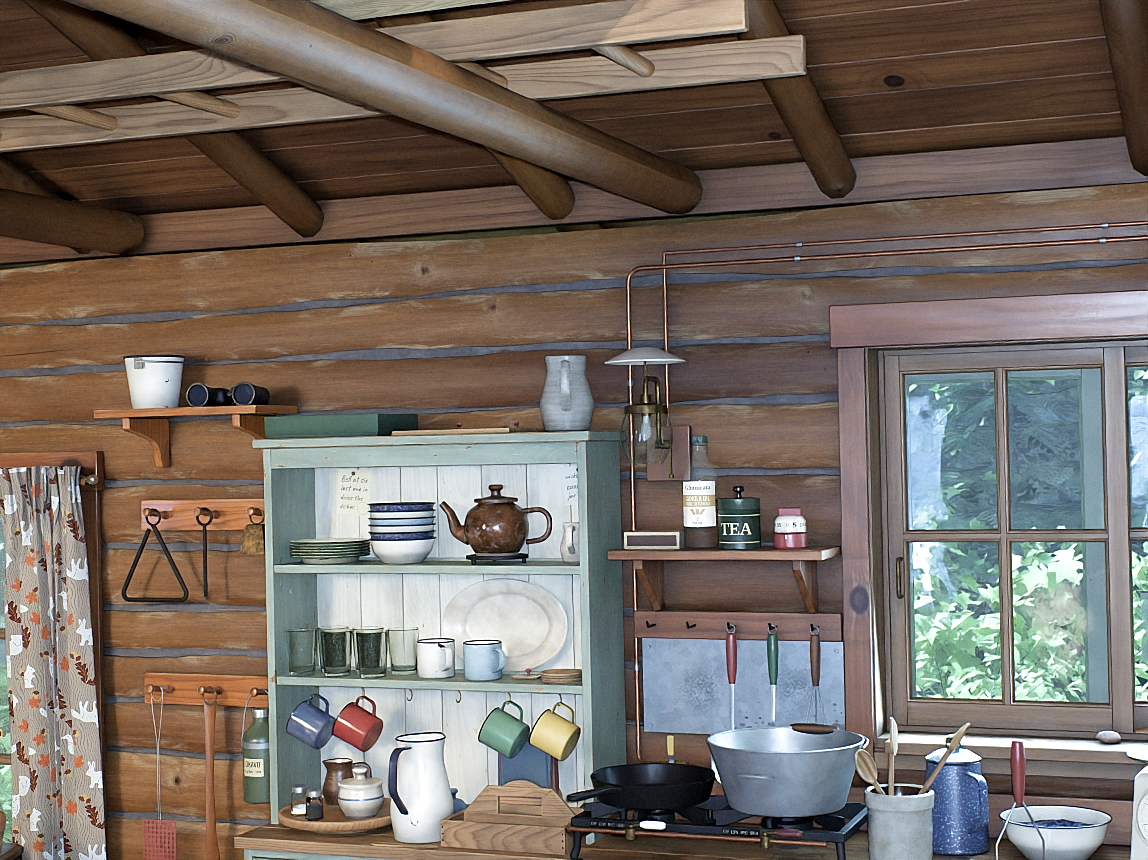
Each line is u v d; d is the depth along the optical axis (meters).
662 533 3.764
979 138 3.709
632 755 3.925
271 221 4.343
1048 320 3.568
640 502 3.915
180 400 4.348
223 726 4.302
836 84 3.554
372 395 4.157
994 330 3.606
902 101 3.594
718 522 3.734
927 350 3.783
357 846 3.773
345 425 3.921
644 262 3.912
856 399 3.723
